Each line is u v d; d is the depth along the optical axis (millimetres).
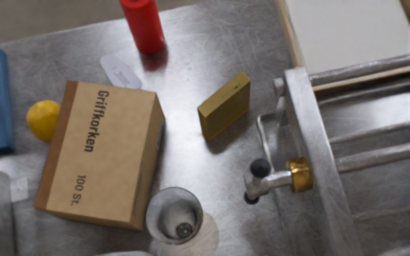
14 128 843
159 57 875
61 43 891
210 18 896
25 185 807
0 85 836
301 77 621
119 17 1933
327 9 871
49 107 777
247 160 811
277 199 750
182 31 890
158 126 781
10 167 822
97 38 891
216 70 863
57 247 778
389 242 748
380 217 760
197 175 806
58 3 1963
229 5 903
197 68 866
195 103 846
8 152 830
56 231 786
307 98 612
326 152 590
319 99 840
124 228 768
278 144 802
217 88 853
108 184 682
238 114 819
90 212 671
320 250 748
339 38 852
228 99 728
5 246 741
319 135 597
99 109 717
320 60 841
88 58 879
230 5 903
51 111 774
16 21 1944
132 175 685
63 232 785
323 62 839
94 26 899
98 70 871
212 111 720
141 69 869
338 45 848
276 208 785
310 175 592
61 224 789
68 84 731
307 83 618
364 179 780
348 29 857
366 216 696
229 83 733
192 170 809
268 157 771
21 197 801
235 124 831
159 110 769
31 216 795
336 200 572
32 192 807
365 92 798
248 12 897
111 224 726
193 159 815
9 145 807
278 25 887
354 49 845
